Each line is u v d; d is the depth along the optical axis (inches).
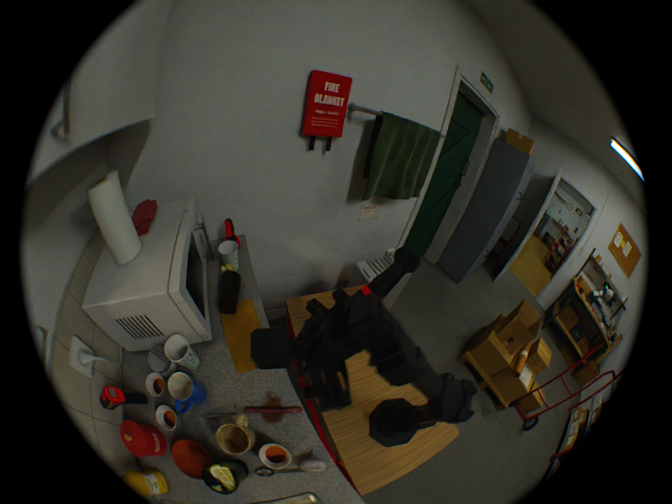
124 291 10.38
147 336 13.37
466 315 72.06
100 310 8.36
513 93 41.98
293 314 33.25
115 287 10.15
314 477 9.49
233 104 21.18
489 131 53.01
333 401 7.79
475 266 85.87
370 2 14.56
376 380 25.83
